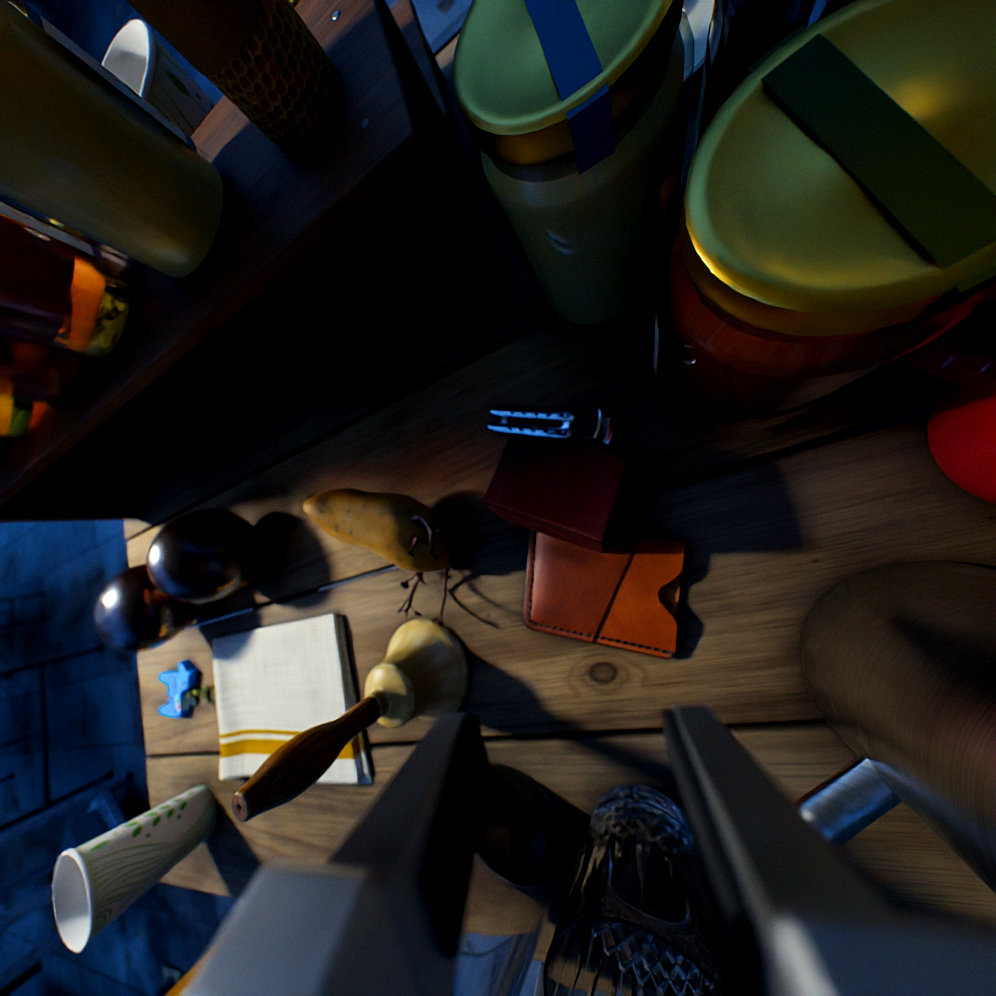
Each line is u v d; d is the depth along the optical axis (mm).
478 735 65
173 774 457
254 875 385
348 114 173
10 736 2781
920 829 183
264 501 411
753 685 214
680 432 237
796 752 204
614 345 258
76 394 288
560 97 125
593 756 249
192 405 483
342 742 208
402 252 345
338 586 357
